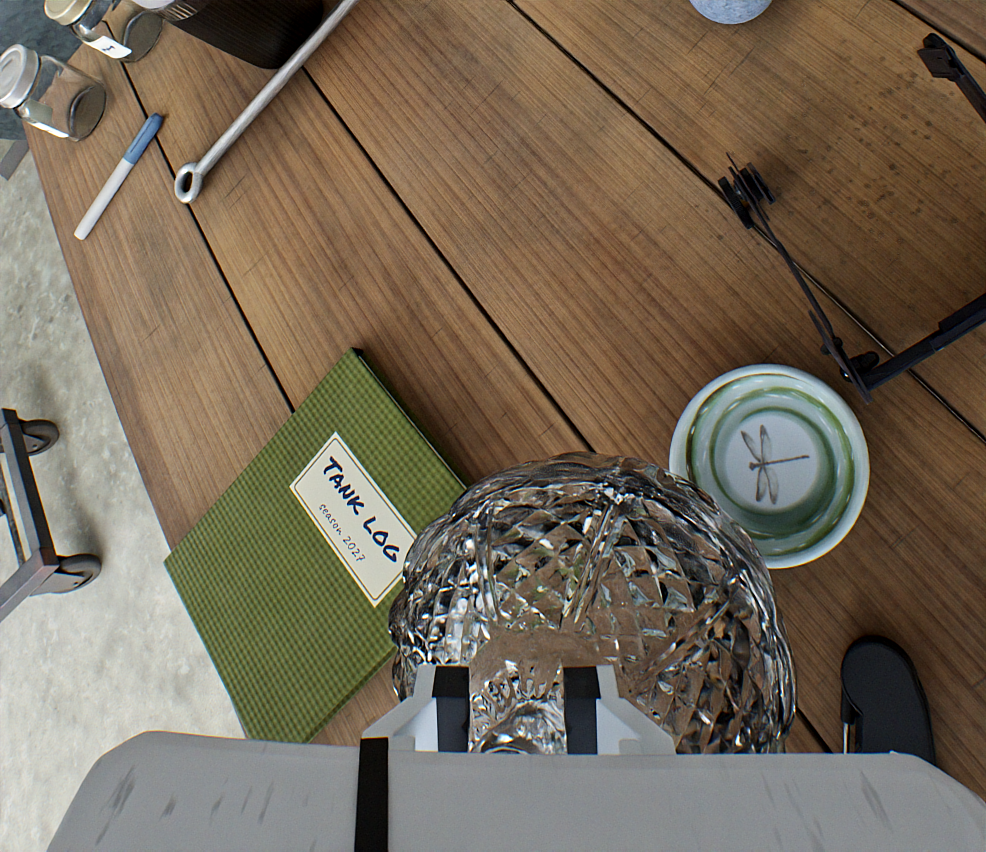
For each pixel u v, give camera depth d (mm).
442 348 504
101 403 1781
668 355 433
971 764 287
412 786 156
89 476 1702
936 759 293
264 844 142
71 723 1433
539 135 538
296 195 621
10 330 2066
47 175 802
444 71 601
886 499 345
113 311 669
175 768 161
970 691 297
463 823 146
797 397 378
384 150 597
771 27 486
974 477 330
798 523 352
